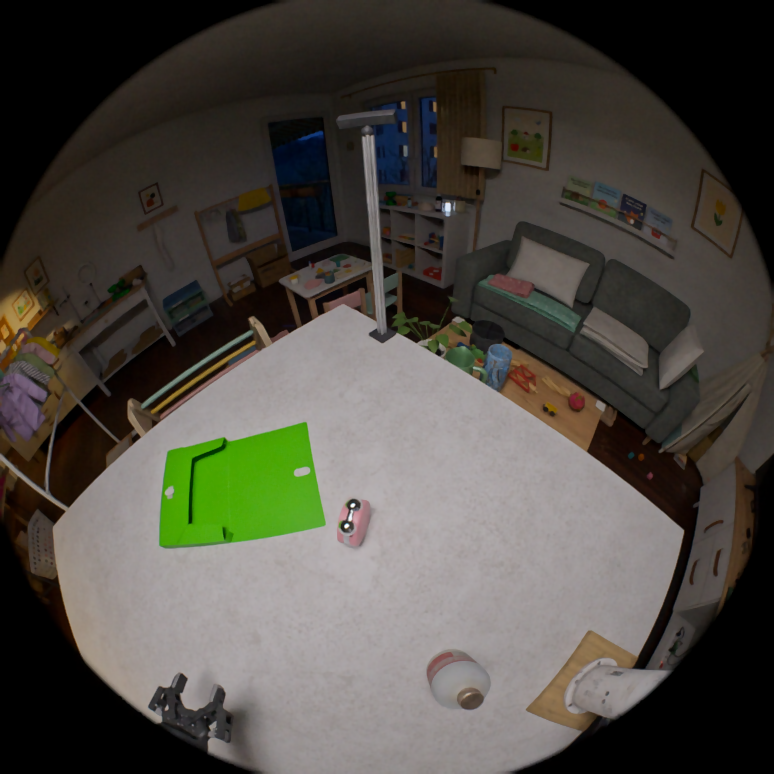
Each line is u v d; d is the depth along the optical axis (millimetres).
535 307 1534
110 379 2062
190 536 390
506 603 324
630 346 1152
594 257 1355
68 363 1387
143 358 2229
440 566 386
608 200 1130
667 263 1026
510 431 553
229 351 2109
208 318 2571
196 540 388
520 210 1791
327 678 251
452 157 1733
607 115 641
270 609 334
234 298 2728
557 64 533
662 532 317
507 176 1652
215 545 407
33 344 516
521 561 370
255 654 269
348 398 643
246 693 205
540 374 1112
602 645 202
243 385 694
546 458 499
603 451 1276
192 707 139
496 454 520
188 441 574
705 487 751
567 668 196
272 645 287
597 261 1353
